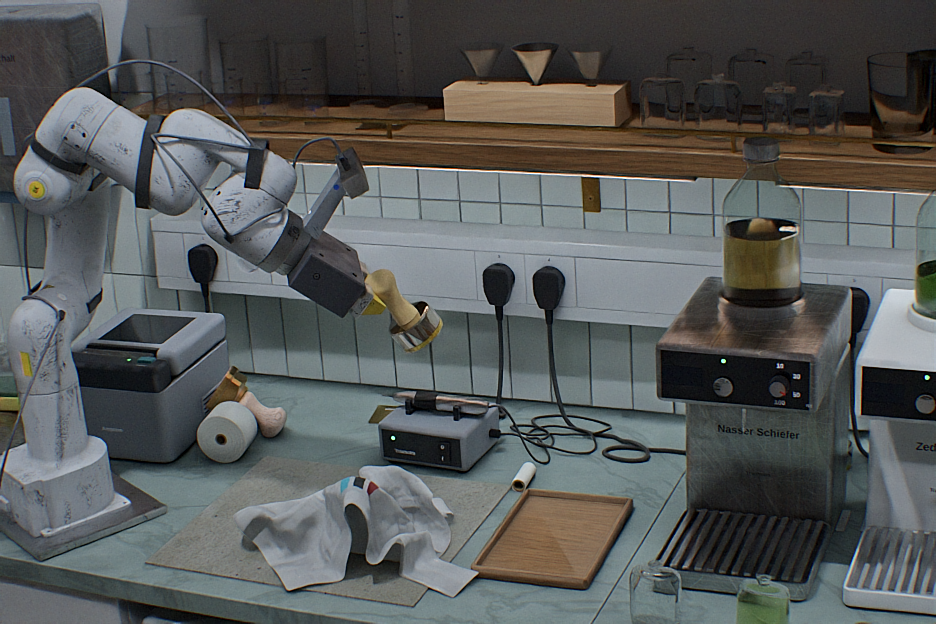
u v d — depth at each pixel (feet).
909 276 6.624
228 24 7.705
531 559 6.282
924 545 6.098
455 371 7.849
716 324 5.948
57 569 6.481
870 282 6.699
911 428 5.973
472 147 6.592
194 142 6.178
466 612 5.977
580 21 7.049
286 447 7.448
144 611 6.736
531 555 6.312
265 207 6.224
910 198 6.725
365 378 8.057
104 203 6.770
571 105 6.674
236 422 7.254
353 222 7.656
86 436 6.802
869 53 6.616
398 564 6.336
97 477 6.757
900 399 5.532
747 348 5.714
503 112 6.792
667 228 7.193
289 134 6.938
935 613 5.649
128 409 7.270
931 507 6.048
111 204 8.281
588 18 7.031
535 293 7.224
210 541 6.605
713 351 5.747
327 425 7.652
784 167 6.130
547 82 6.860
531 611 5.952
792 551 6.020
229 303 8.207
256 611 6.146
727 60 6.861
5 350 8.565
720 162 6.220
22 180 6.278
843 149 6.173
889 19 6.534
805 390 5.658
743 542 6.278
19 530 6.709
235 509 6.867
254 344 8.235
